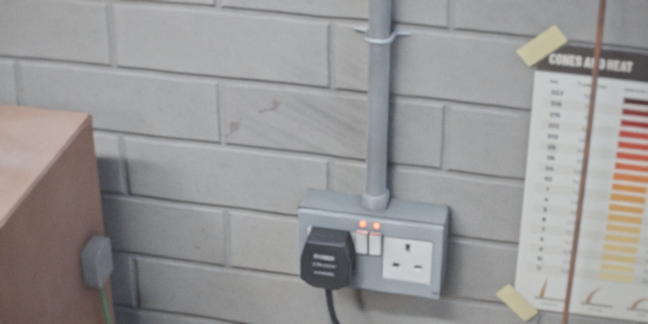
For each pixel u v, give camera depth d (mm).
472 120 1174
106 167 1301
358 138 1212
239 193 1277
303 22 1163
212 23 1186
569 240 1210
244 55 1196
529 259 1232
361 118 1201
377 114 1163
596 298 1237
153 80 1233
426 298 1289
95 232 1222
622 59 1103
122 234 1340
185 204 1300
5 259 1024
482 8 1115
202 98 1231
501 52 1132
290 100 1209
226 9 1175
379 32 1121
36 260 1088
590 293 1235
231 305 1354
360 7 1142
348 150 1222
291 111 1215
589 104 1079
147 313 1389
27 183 1065
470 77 1152
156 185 1297
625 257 1205
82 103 1267
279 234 1292
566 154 1164
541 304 1256
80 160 1163
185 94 1233
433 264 1210
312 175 1246
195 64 1213
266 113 1222
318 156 1233
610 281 1223
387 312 1310
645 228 1184
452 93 1165
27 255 1068
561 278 1234
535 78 1133
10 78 1273
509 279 1254
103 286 1260
